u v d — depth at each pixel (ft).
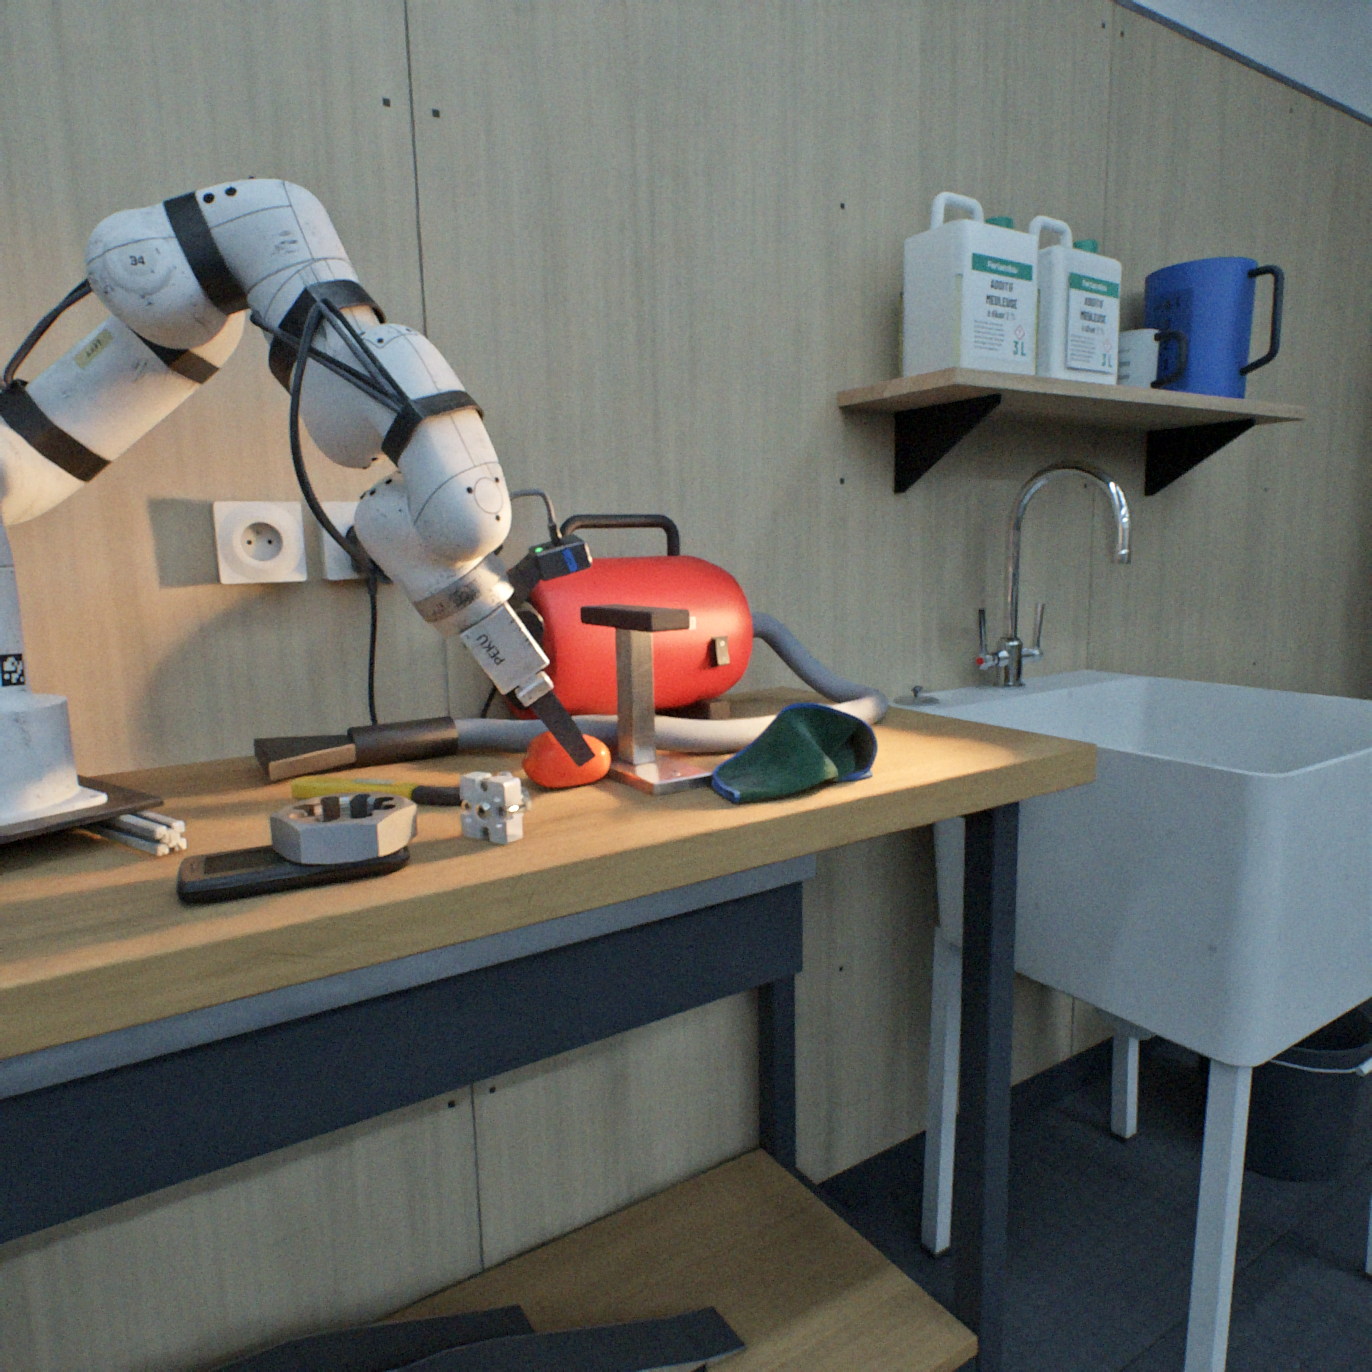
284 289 2.096
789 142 4.104
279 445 3.137
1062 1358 4.144
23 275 2.721
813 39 4.111
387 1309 3.694
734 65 3.913
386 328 2.099
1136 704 5.315
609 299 3.725
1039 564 5.343
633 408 3.837
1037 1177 5.316
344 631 3.318
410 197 3.275
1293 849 3.210
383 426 2.087
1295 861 3.234
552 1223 4.065
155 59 2.834
